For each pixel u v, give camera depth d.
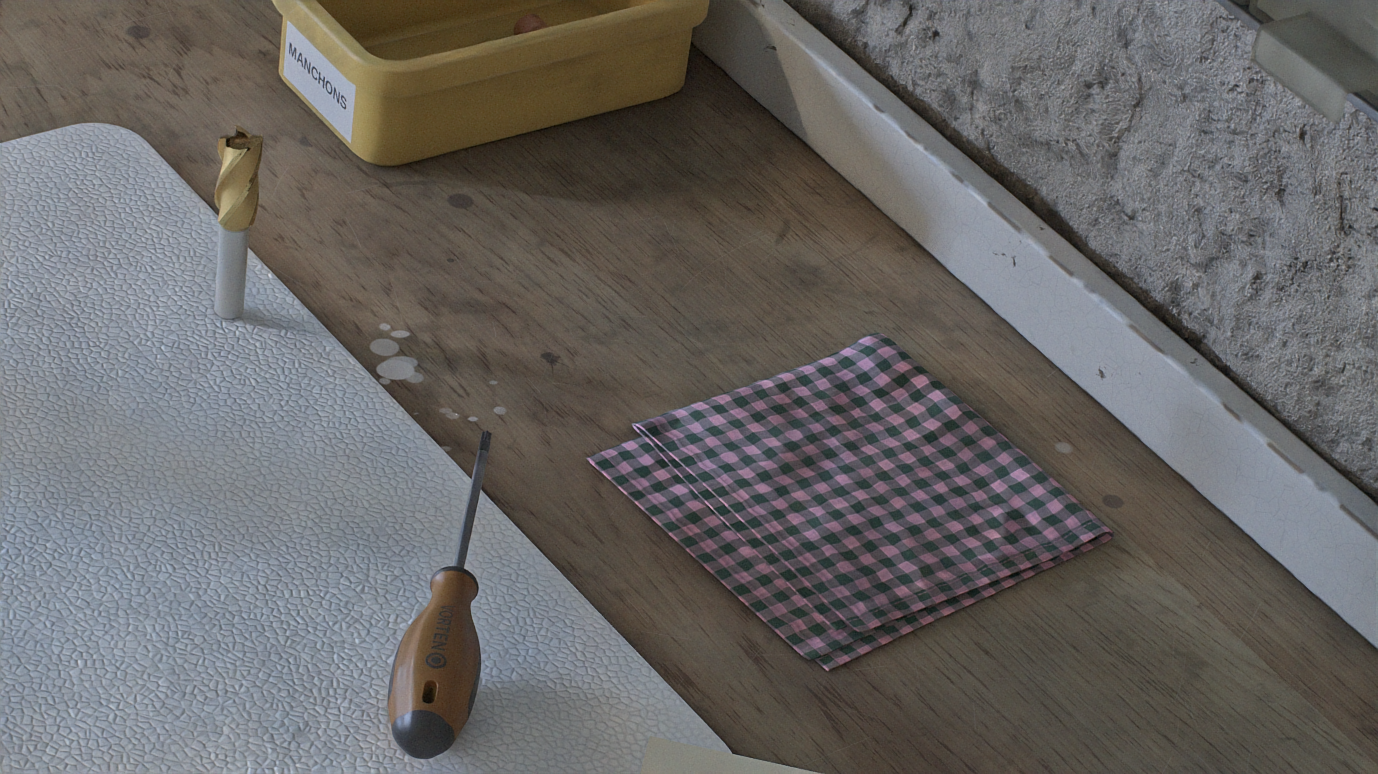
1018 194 1.687
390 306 1.618
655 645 1.456
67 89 1.725
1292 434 1.542
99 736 1.368
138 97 1.727
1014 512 1.548
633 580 1.487
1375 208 1.475
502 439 1.551
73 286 1.594
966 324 1.664
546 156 1.732
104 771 1.353
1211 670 1.488
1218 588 1.532
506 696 1.415
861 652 1.467
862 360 1.617
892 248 1.707
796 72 1.758
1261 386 1.563
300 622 1.435
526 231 1.679
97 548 1.455
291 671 1.411
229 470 1.505
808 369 1.611
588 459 1.544
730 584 1.489
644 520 1.519
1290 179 1.518
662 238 1.689
